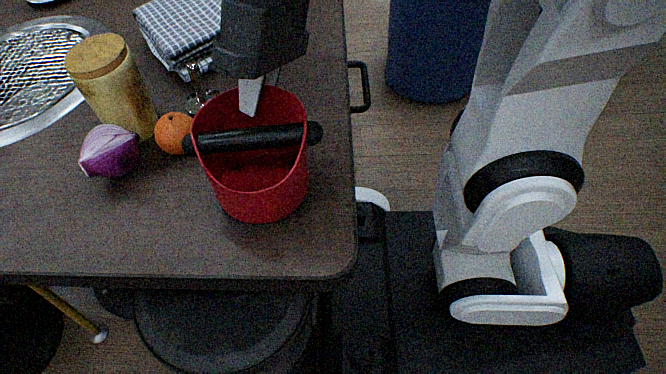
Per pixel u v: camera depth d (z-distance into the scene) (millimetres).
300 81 628
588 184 1253
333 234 464
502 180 526
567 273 783
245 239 478
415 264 1011
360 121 1559
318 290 454
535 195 509
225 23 392
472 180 556
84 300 1291
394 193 1346
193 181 543
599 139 1343
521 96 449
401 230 1072
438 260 854
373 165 1428
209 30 640
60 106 683
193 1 686
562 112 460
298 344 786
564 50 371
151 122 595
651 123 1348
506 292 778
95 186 565
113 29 810
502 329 890
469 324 908
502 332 887
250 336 687
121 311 1239
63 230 528
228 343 686
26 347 1098
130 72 527
